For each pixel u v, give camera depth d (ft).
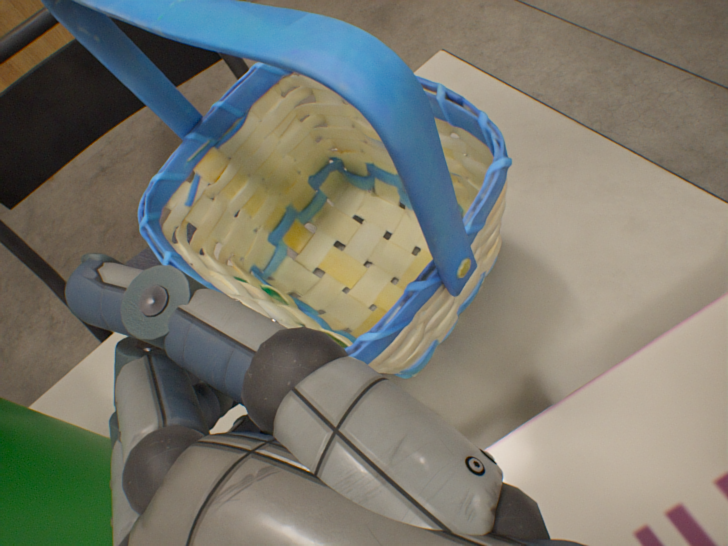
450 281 0.859
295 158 1.323
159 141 6.000
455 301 1.076
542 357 1.113
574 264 1.180
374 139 1.242
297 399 0.338
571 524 0.757
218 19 0.635
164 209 5.469
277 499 0.299
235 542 0.292
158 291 0.407
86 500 1.041
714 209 1.134
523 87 4.670
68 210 5.976
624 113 4.227
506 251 1.246
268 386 0.355
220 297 0.406
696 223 1.133
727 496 0.714
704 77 4.140
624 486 0.757
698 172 3.816
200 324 0.388
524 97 1.430
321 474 0.308
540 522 0.304
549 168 1.308
